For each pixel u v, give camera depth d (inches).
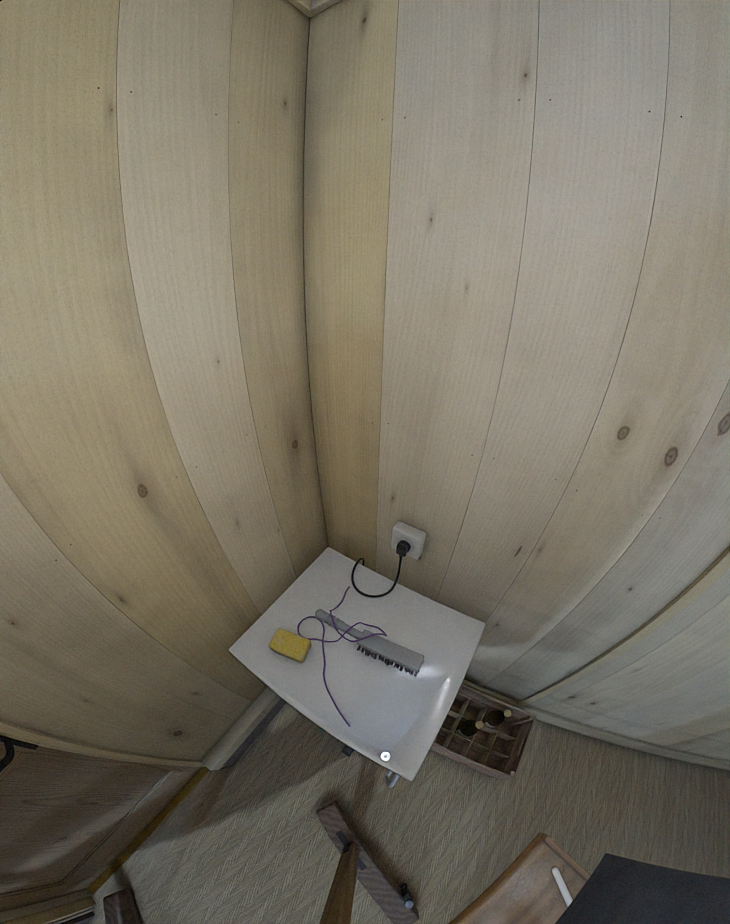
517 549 24.25
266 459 25.60
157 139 7.07
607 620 22.25
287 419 26.33
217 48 5.36
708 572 14.01
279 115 11.13
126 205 8.02
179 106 6.62
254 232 15.37
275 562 31.50
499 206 12.03
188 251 12.35
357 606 29.25
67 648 10.98
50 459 9.50
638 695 24.47
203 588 22.42
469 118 9.35
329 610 26.48
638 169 7.04
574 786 28.10
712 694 17.45
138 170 7.40
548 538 21.96
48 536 9.94
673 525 15.12
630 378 13.24
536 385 16.87
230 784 28.81
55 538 10.31
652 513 15.84
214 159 10.19
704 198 5.92
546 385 16.50
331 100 11.13
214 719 27.15
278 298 19.99
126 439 13.53
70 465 10.63
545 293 13.64
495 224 12.78
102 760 14.23
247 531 26.06
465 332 17.57
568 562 21.91
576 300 12.88
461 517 25.87
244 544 26.13
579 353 14.36
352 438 27.98
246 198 13.43
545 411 17.38
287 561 33.63
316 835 24.20
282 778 31.52
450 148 11.00
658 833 16.04
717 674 16.34
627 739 30.02
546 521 21.31
